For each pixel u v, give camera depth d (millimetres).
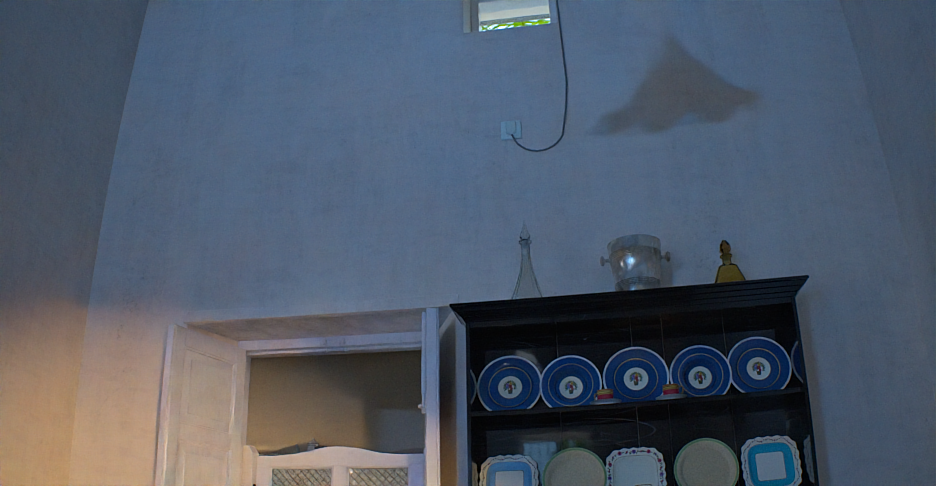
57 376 3205
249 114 3728
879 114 3070
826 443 2699
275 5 3973
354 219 3402
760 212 3081
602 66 3469
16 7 3038
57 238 3299
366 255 3327
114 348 3385
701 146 3237
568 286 3116
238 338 3580
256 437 5672
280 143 3627
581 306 2841
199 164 3674
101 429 3246
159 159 3735
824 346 2833
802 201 3064
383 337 3506
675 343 2924
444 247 3276
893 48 2816
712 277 3020
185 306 3397
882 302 2848
